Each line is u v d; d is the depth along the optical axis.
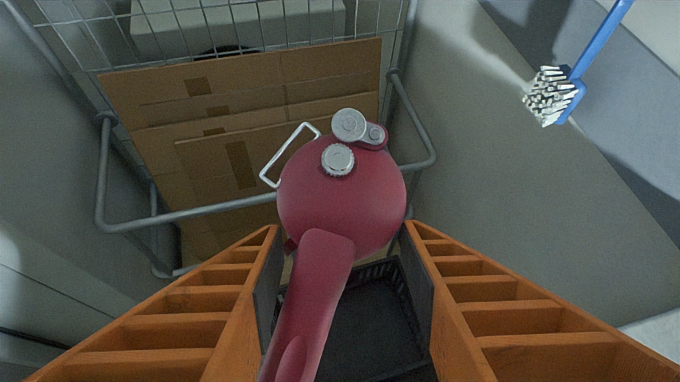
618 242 0.435
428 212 0.988
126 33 1.183
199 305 0.094
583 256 0.493
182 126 0.807
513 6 0.514
